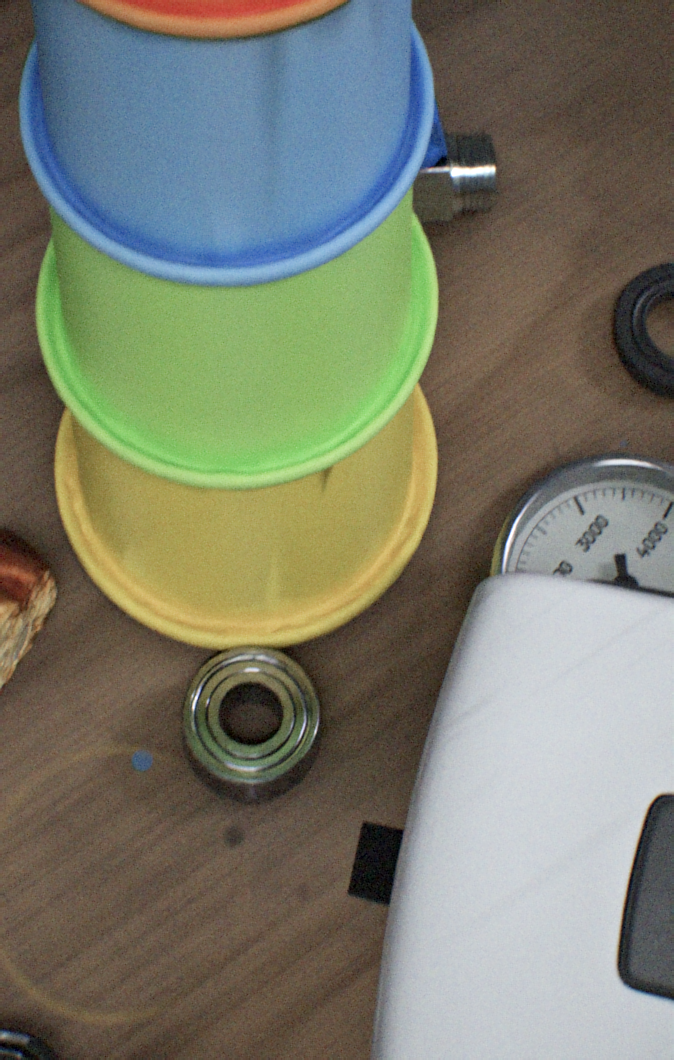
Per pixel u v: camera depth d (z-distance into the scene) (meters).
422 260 0.600
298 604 0.629
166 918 0.601
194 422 0.564
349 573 0.631
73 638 0.635
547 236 0.695
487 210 0.699
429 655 0.634
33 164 0.528
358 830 0.612
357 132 0.504
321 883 0.605
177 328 0.537
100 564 0.640
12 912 0.601
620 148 0.710
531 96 0.718
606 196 0.702
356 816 0.614
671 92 0.719
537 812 0.292
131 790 0.616
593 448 0.663
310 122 0.491
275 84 0.478
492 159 0.683
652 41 0.728
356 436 0.576
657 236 0.696
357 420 0.581
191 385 0.553
